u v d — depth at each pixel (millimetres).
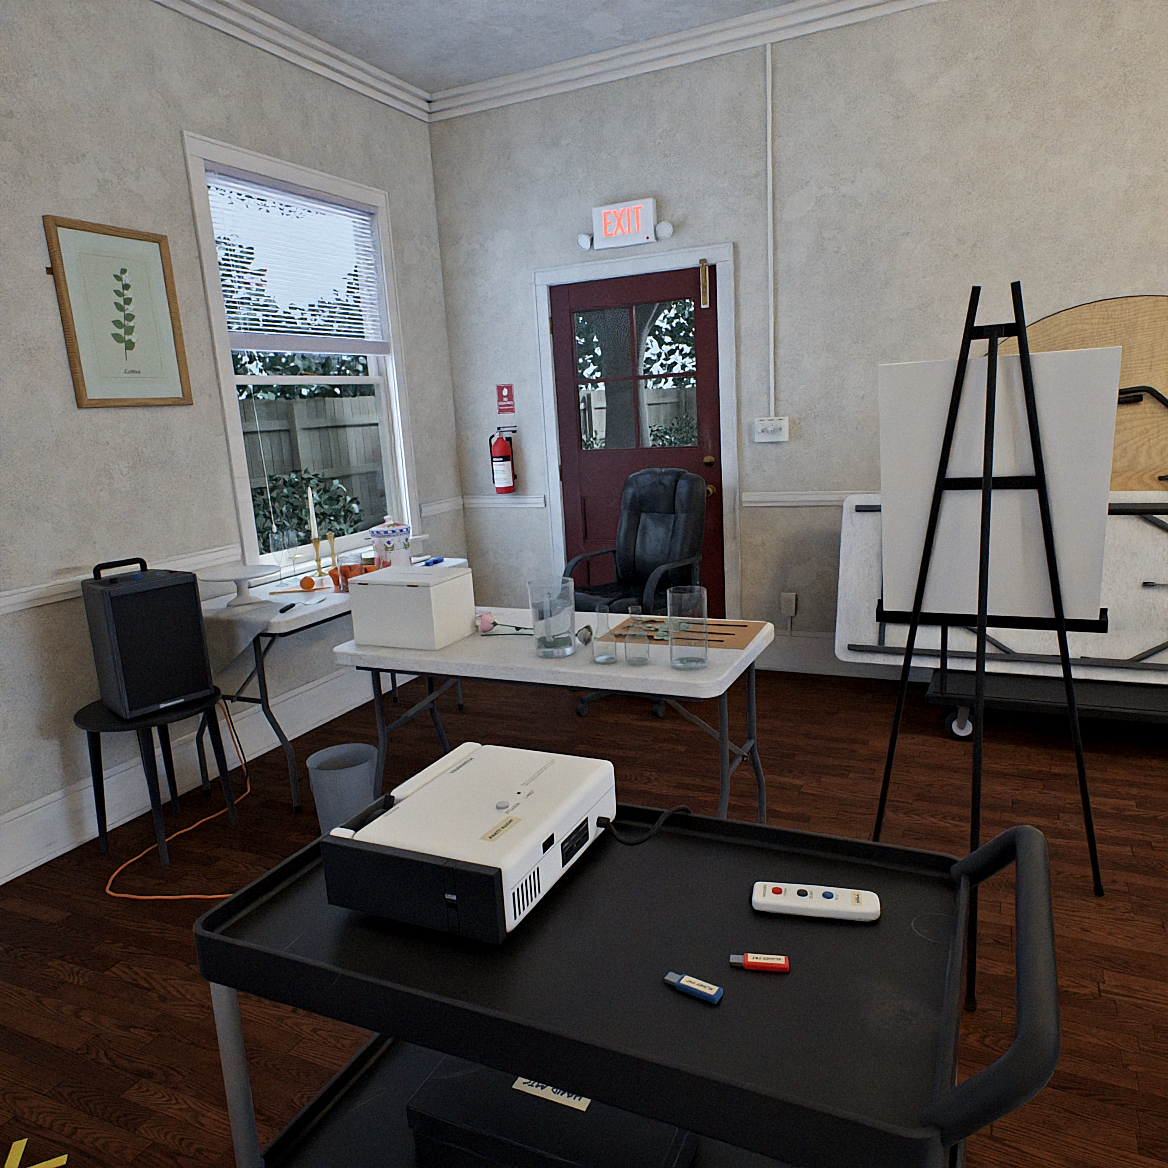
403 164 4653
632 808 1213
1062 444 2066
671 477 4222
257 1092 1939
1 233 2855
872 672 4401
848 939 937
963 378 2081
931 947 916
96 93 3129
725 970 898
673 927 975
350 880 1009
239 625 3156
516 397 4947
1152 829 2816
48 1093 1983
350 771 2980
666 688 2201
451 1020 839
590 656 2425
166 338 3388
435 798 1099
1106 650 3531
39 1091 1991
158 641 2907
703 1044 798
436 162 4860
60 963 2457
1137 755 3357
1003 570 2237
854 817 2993
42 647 3011
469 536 5274
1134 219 3596
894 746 2543
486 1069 1137
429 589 2545
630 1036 813
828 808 3067
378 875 989
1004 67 3677
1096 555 2135
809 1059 774
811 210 4096
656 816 1199
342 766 3195
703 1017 832
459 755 1233
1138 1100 1788
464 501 5214
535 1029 796
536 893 995
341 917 1034
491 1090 1102
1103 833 2806
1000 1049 1935
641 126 4348
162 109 3363
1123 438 3651
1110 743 3477
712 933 960
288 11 3688
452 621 2649
